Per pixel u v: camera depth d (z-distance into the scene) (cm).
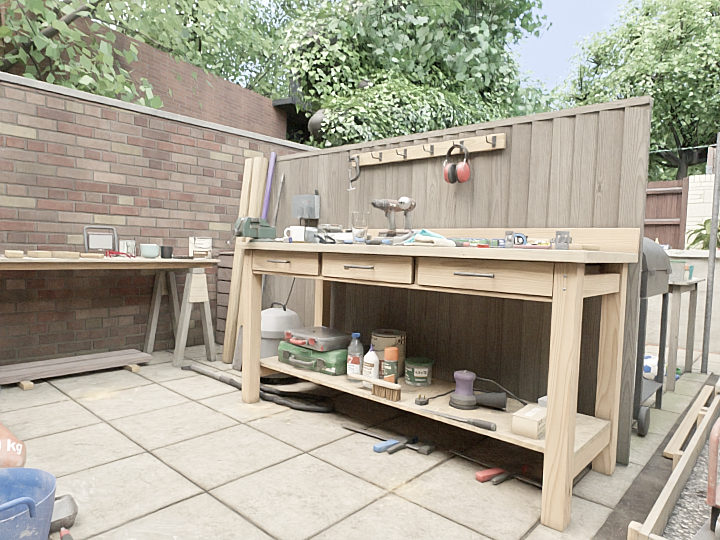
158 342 380.1
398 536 144.7
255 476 179.3
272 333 294.0
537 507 164.1
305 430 226.3
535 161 217.6
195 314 402.4
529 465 196.4
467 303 242.9
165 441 208.8
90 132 334.5
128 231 357.9
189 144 389.3
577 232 202.1
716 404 245.5
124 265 306.8
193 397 268.7
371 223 283.6
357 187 291.4
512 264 158.7
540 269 152.5
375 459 197.1
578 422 185.2
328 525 149.8
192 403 258.9
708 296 360.2
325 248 213.7
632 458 206.7
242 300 343.1
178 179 384.3
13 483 131.0
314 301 319.4
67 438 208.5
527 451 210.2
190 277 335.9
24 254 292.9
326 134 533.5
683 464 172.6
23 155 306.6
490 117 794.7
